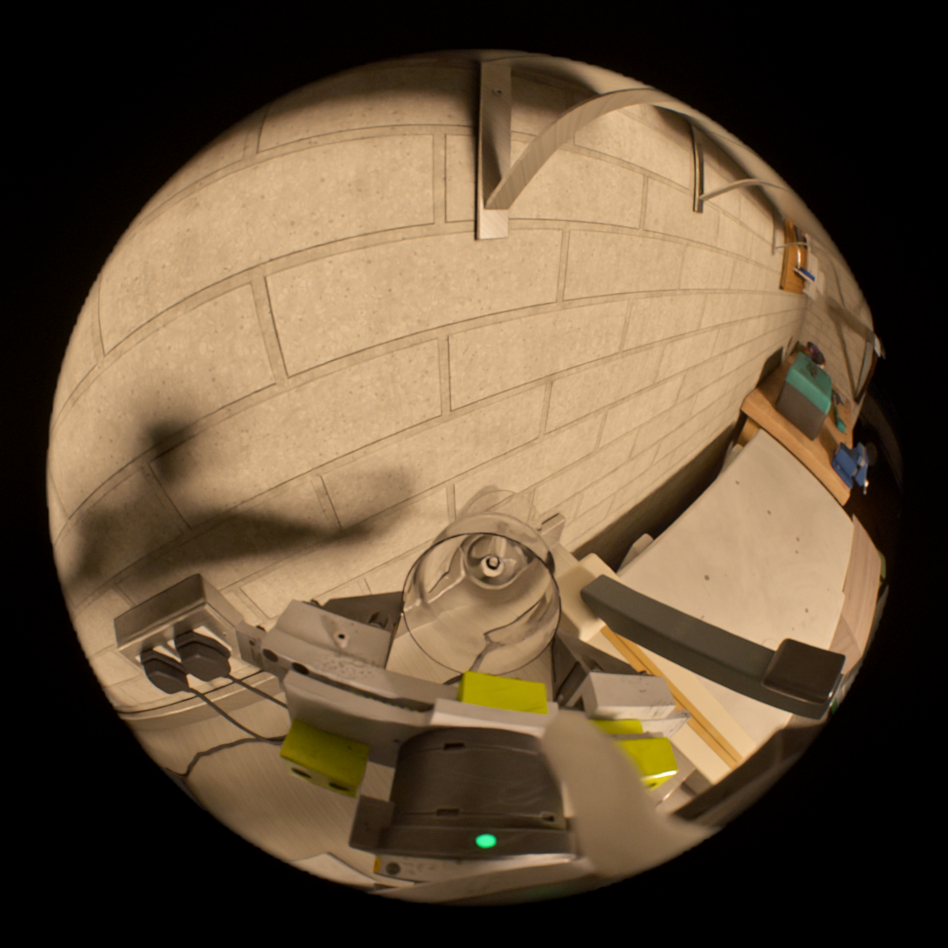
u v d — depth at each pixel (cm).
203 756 27.1
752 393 99.2
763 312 66.8
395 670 43.1
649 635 30.6
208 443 18.7
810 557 56.9
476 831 5.5
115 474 14.3
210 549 22.9
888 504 167.3
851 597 59.7
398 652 44.9
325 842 22.3
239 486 22.0
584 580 41.3
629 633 33.4
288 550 28.2
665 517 112.3
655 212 27.1
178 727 29.0
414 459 30.8
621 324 35.6
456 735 9.2
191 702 29.4
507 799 6.9
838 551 56.3
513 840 5.3
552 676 17.4
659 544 62.7
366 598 16.8
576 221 23.9
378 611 15.7
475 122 14.2
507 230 21.1
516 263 24.0
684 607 53.4
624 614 33.4
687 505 130.1
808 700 12.6
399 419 27.3
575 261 26.7
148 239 8.1
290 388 20.5
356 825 6.0
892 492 179.8
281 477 23.9
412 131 13.2
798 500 69.3
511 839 5.3
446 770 7.9
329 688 9.9
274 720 35.6
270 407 20.3
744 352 71.2
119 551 16.5
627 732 11.5
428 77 9.6
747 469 77.0
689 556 60.5
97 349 9.3
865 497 178.5
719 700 40.4
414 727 9.6
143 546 18.2
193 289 12.7
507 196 18.1
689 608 53.1
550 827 6.1
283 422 21.6
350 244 16.9
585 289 29.5
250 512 23.7
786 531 62.8
